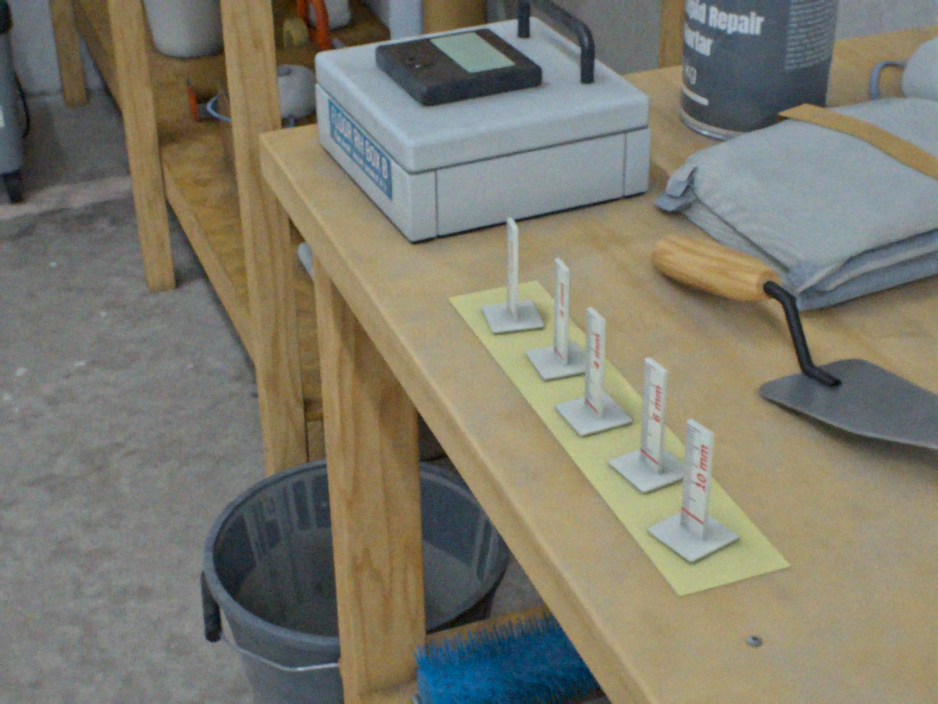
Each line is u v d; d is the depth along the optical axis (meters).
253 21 1.640
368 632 1.432
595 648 0.751
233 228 2.315
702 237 1.070
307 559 1.808
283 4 3.143
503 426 0.881
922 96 1.232
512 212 1.085
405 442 1.344
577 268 1.035
